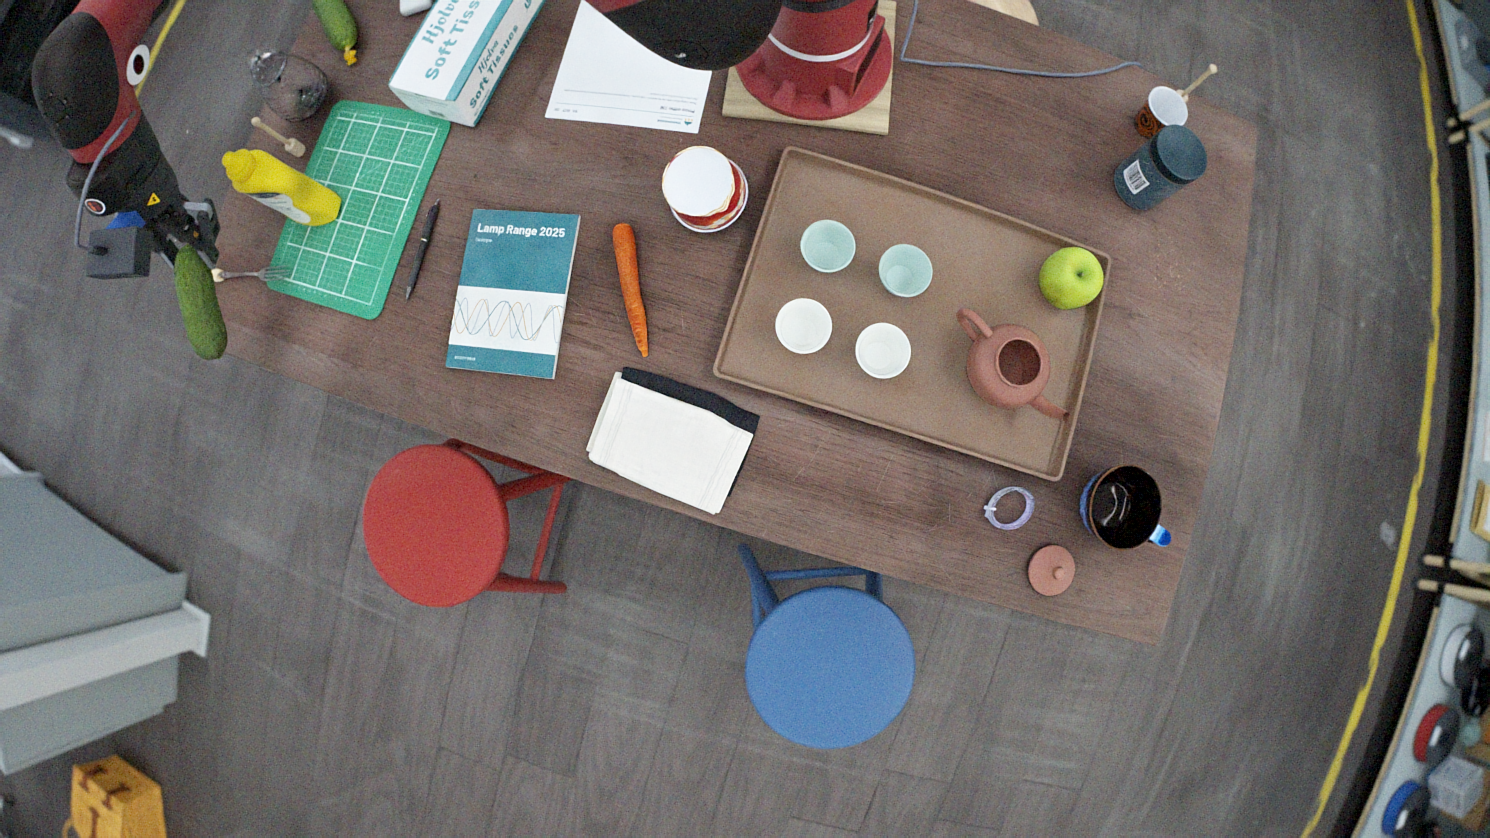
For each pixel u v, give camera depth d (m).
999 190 0.793
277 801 1.488
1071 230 0.791
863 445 0.782
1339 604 1.501
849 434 0.782
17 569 1.001
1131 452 0.780
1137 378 0.784
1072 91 0.798
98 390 1.533
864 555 0.777
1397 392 1.522
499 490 1.086
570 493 1.519
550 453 0.782
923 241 0.786
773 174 0.794
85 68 0.318
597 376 0.785
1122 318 0.786
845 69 0.718
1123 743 1.491
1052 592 0.763
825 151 0.795
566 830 1.488
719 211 0.713
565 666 1.504
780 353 0.782
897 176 0.793
